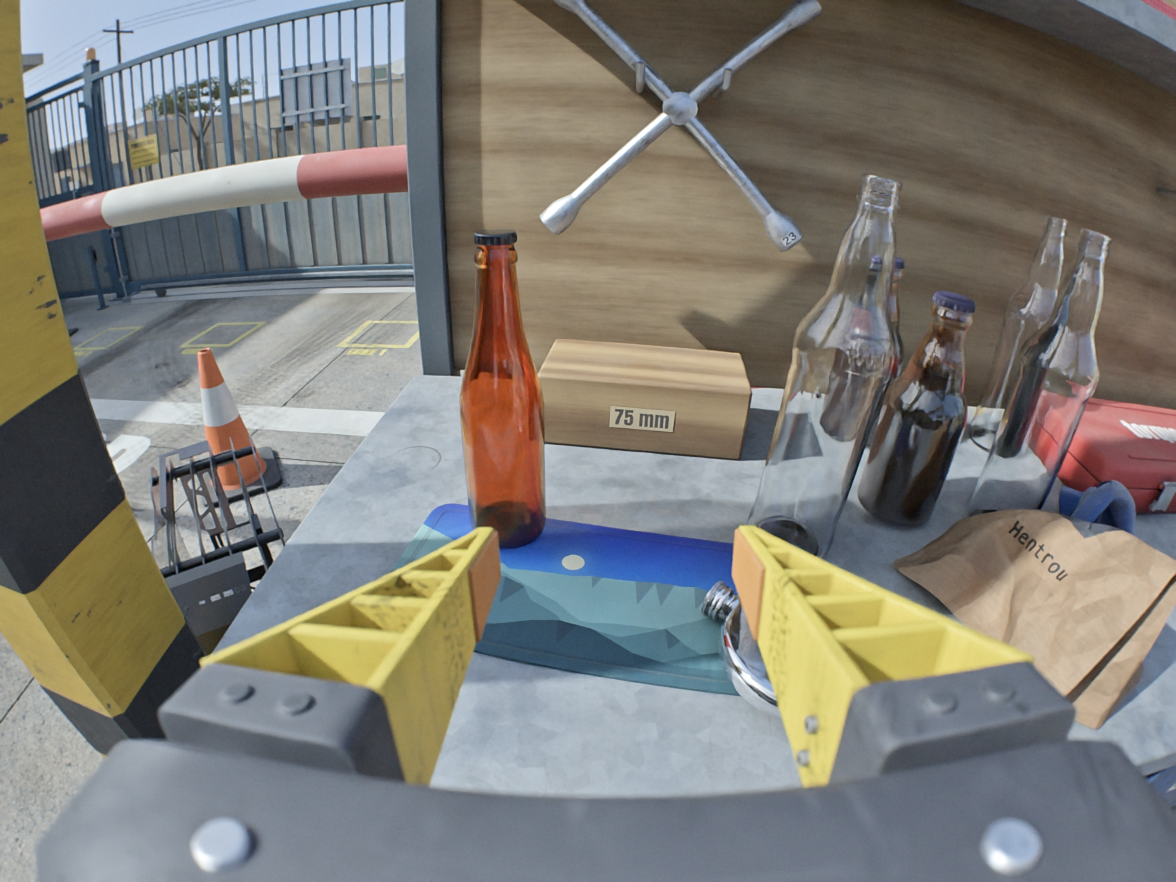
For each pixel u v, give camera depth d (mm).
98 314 3866
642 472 530
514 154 578
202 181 800
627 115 548
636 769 278
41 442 267
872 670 81
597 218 609
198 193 806
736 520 470
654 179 582
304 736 59
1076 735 263
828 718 73
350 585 389
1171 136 444
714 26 491
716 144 512
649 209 599
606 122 554
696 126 505
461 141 573
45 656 294
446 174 593
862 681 67
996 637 339
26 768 796
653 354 581
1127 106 443
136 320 3614
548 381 533
